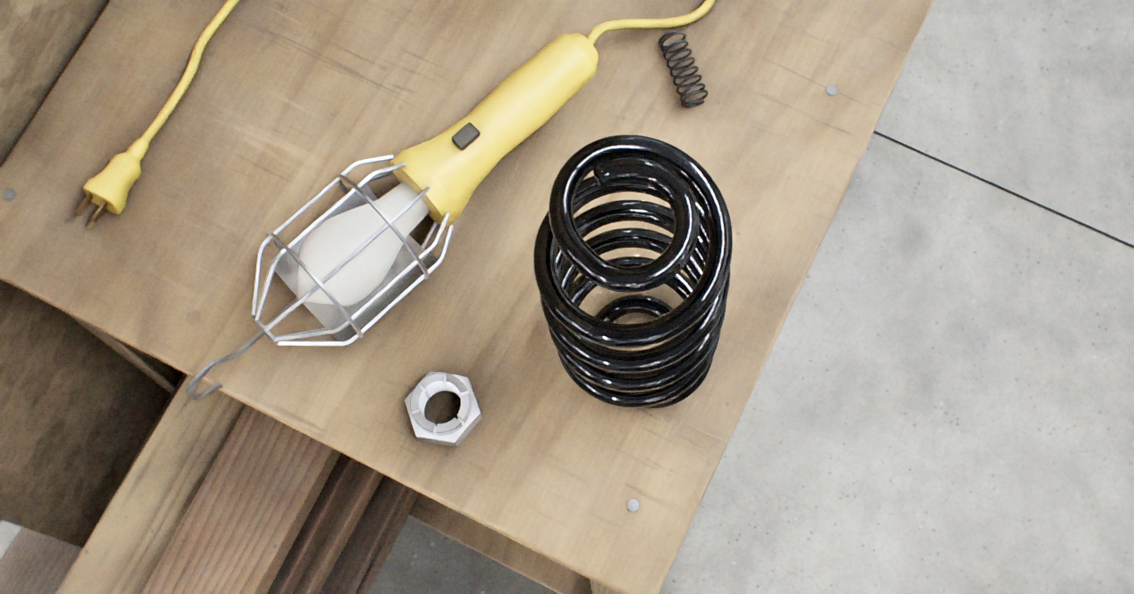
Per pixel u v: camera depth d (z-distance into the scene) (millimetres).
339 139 1041
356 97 1051
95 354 1323
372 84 1054
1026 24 2058
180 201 1028
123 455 1483
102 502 1484
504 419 976
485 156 975
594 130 1040
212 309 1003
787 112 1042
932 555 1832
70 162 1038
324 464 1246
